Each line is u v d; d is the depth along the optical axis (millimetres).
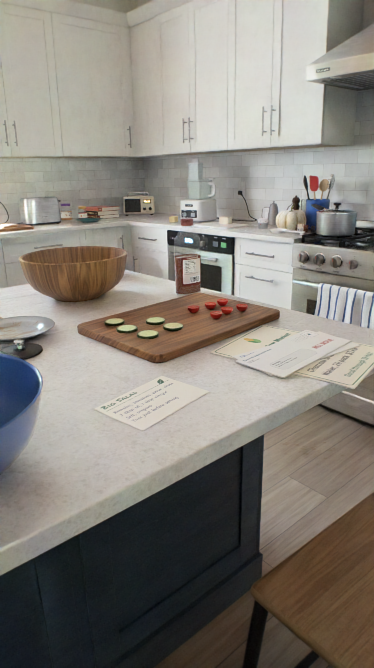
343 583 740
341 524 867
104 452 594
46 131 3254
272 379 792
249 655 782
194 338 942
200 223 3235
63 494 516
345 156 2754
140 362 875
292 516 1793
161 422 663
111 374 826
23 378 622
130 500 536
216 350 920
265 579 752
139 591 1153
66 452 595
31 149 3210
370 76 2217
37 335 1035
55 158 3665
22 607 931
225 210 3583
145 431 641
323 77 2228
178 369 841
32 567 925
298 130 2593
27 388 615
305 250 2364
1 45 2930
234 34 2759
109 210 3775
